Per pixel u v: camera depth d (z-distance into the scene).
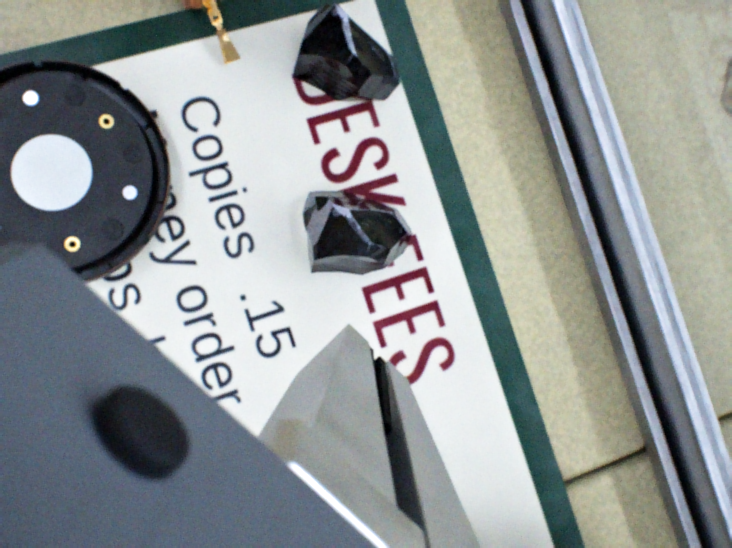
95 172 0.332
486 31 0.389
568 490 0.380
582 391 0.384
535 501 0.375
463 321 0.375
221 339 0.352
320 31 0.343
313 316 0.361
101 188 0.332
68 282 0.055
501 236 0.382
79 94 0.332
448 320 0.373
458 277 0.376
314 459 0.073
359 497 0.075
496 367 0.376
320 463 0.073
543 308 0.384
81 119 0.333
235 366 0.352
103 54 0.352
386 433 0.127
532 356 0.381
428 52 0.382
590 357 0.386
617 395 0.388
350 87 0.357
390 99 0.376
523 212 0.386
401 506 0.104
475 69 0.387
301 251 0.362
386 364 0.156
